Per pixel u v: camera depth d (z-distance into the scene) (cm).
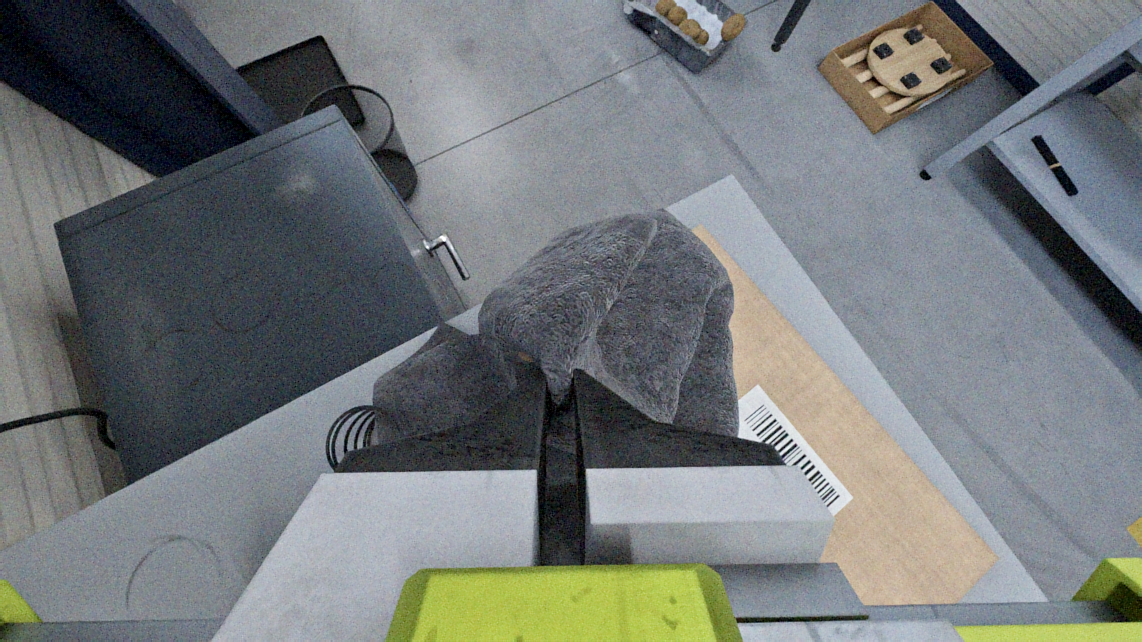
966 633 6.0
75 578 21.6
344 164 56.3
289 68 156.2
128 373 48.9
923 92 151.6
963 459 124.7
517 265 138.2
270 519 22.5
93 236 53.1
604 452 8.1
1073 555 118.5
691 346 22.4
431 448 8.3
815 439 23.5
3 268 53.6
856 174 148.7
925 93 151.7
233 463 23.1
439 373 21.2
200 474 23.0
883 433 23.7
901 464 23.3
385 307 51.3
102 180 78.1
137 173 88.7
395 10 164.4
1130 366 132.5
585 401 10.7
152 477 22.9
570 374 12.4
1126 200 124.8
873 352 132.5
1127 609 6.8
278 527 22.4
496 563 5.8
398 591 5.5
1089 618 6.6
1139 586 6.4
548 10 165.4
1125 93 135.8
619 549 6.6
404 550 6.0
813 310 25.8
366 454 8.1
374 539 6.2
